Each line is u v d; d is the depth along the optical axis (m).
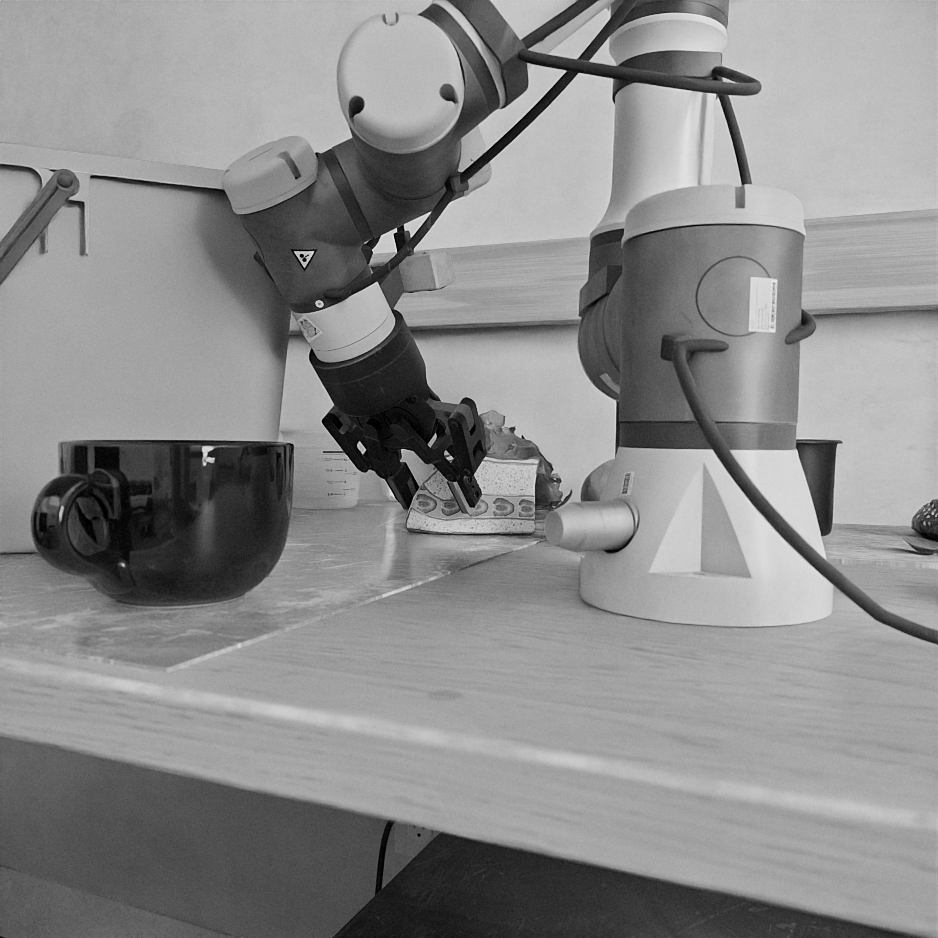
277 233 0.541
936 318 0.840
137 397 0.591
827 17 0.867
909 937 0.581
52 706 0.311
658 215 0.417
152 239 0.585
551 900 0.621
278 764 0.272
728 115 0.518
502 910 0.607
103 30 1.246
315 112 1.110
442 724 0.258
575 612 0.420
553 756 0.236
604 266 0.542
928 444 0.847
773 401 0.411
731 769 0.226
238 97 1.157
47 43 1.291
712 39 0.534
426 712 0.269
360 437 0.707
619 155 0.550
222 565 0.398
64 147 1.286
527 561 0.582
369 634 0.370
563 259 0.943
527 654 0.340
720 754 0.237
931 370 0.843
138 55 1.222
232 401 0.616
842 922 0.598
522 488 0.712
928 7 0.832
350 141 0.548
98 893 1.323
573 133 0.976
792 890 0.212
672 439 0.415
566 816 0.234
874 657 0.342
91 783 1.319
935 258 0.800
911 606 0.445
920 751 0.241
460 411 0.623
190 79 1.188
